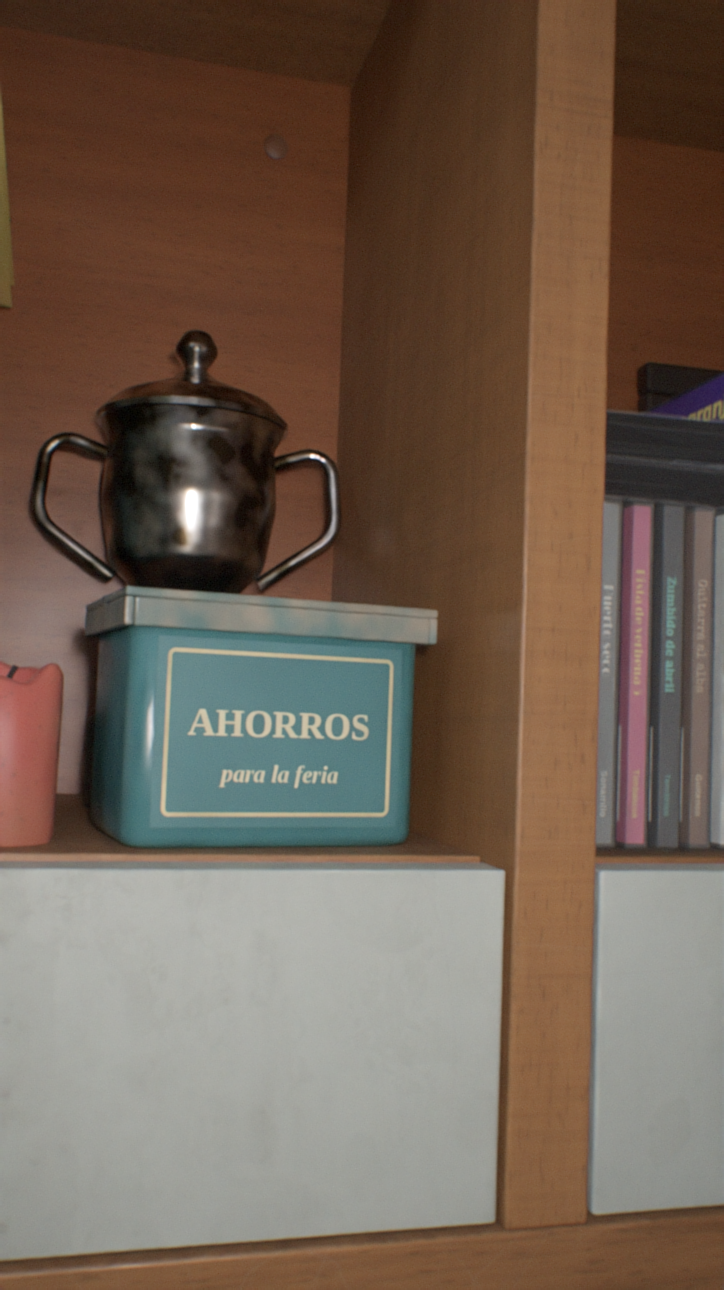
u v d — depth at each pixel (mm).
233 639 367
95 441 531
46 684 360
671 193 669
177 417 499
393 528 494
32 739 355
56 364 576
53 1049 310
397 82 527
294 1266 321
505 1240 337
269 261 606
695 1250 352
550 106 360
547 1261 340
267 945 326
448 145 446
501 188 385
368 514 538
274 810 369
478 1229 339
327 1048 329
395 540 490
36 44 582
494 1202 339
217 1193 319
